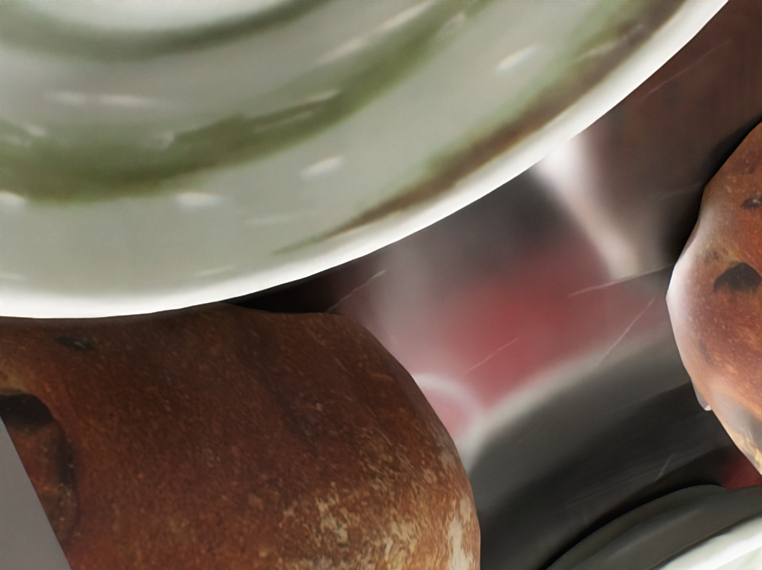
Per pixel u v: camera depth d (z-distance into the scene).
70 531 0.162
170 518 0.165
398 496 0.185
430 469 0.194
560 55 0.157
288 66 0.152
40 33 0.136
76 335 0.174
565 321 0.254
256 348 0.190
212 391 0.177
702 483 0.351
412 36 0.156
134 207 0.147
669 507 0.340
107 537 0.162
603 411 0.291
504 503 0.304
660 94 0.212
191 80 0.148
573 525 0.333
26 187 0.140
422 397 0.209
